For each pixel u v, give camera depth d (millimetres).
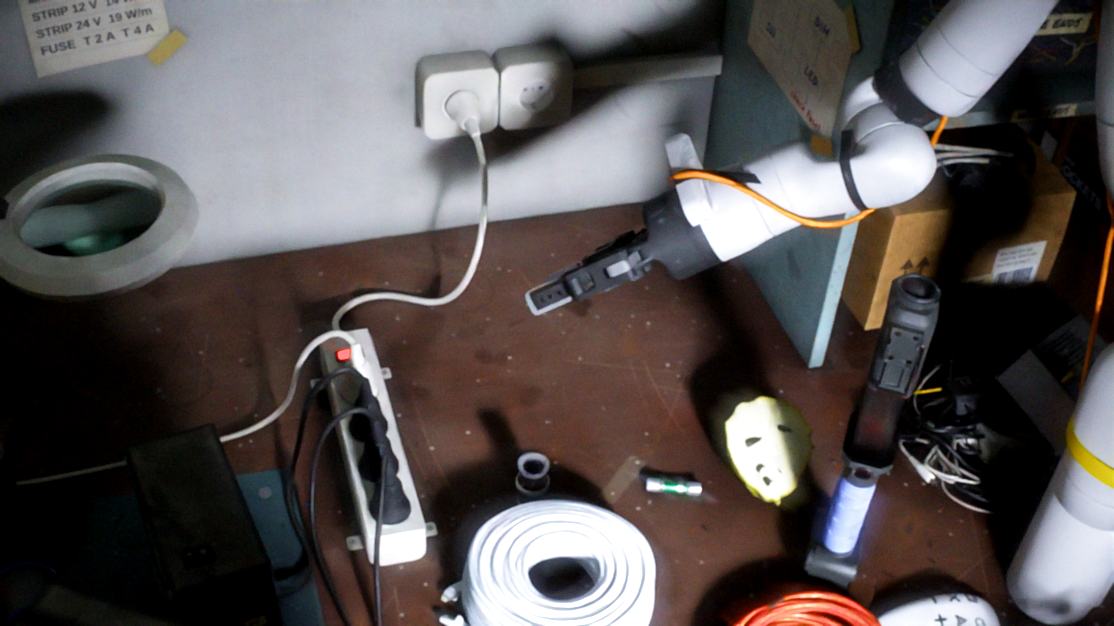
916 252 1385
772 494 1215
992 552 1211
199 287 1449
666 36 1467
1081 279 1552
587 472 1269
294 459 1218
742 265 1532
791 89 1327
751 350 1418
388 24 1353
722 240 1067
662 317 1452
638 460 1284
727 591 1165
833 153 1263
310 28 1328
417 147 1470
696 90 1531
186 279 1459
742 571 1184
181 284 1452
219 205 1440
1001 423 1274
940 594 1170
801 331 1401
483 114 1414
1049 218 1417
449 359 1381
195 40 1296
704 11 1459
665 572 1179
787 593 1166
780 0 1314
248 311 1422
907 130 1009
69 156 1337
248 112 1373
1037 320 1485
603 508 1235
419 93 1401
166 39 1278
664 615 1142
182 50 1298
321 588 1143
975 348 1386
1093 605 1158
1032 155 1373
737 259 1540
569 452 1288
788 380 1384
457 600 1143
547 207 1585
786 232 1400
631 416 1331
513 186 1548
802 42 1283
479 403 1334
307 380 1345
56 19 1227
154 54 1286
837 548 1138
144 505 974
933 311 951
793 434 1250
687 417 1334
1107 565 1086
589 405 1340
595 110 1509
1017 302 1501
